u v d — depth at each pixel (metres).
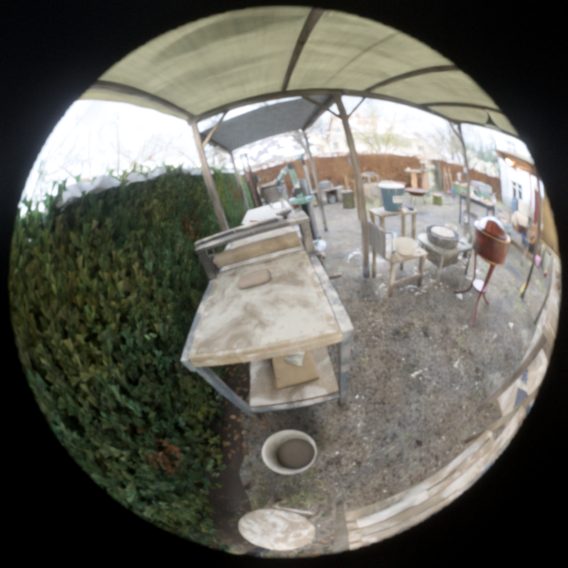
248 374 1.405
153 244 0.836
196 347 0.623
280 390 1.033
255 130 1.880
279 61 0.490
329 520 0.268
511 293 0.921
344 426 0.880
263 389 1.060
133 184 0.674
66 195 0.209
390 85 0.702
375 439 0.728
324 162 5.340
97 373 0.299
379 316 1.574
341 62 0.470
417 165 5.238
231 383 1.351
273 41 0.248
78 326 0.291
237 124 1.428
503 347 0.635
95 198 0.403
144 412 0.566
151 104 0.497
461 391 0.675
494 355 0.666
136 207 0.733
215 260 1.041
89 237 0.395
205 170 1.345
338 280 2.188
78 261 0.321
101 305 0.434
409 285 1.775
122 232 0.611
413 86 0.543
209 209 1.972
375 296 1.802
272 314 0.689
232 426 1.014
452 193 5.347
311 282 0.799
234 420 1.057
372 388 1.049
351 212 4.392
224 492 0.519
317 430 0.905
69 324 0.256
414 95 0.738
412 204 4.313
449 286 1.536
